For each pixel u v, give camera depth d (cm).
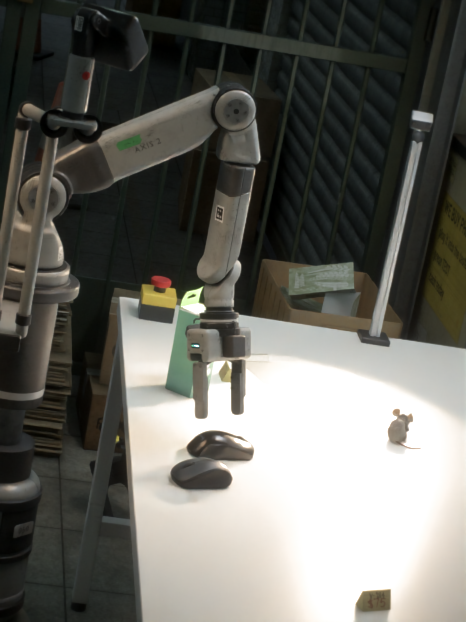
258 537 268.5
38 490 299.7
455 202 483.7
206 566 255.7
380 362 360.7
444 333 476.3
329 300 471.9
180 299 495.2
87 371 485.8
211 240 294.5
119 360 370.9
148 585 246.6
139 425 303.4
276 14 761.5
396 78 546.6
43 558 409.5
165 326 357.4
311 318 454.1
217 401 321.6
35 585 396.0
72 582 400.7
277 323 373.1
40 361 290.9
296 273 476.0
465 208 473.5
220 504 277.7
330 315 454.5
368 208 556.5
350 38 621.6
